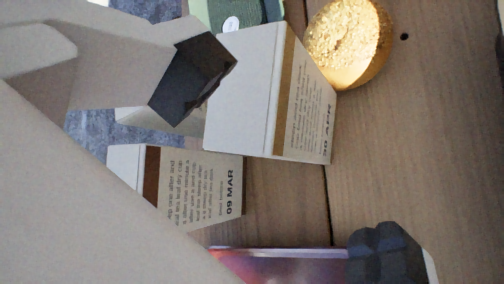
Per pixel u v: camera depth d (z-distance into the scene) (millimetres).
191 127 203
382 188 190
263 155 107
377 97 198
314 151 161
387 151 190
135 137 1770
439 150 174
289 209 227
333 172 210
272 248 209
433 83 180
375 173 193
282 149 114
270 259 225
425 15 187
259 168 247
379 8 180
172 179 168
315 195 216
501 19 123
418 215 176
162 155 161
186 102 53
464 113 169
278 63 107
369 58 179
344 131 208
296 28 242
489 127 161
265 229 237
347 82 191
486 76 165
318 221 212
